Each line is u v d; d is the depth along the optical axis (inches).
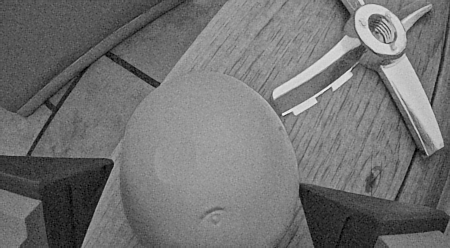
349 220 2.97
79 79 39.53
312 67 6.32
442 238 2.26
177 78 4.71
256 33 6.73
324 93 6.44
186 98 4.10
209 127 3.77
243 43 6.65
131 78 39.71
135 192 3.80
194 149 3.65
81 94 38.91
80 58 36.91
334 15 6.98
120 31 38.47
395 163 6.12
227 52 6.58
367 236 2.50
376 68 6.52
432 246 2.12
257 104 4.24
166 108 4.09
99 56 39.63
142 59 40.46
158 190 3.60
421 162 6.15
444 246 2.10
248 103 4.14
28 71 30.86
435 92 6.73
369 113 6.38
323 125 6.27
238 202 3.50
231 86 4.34
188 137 3.73
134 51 40.72
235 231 3.48
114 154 5.95
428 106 5.93
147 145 3.89
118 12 34.96
